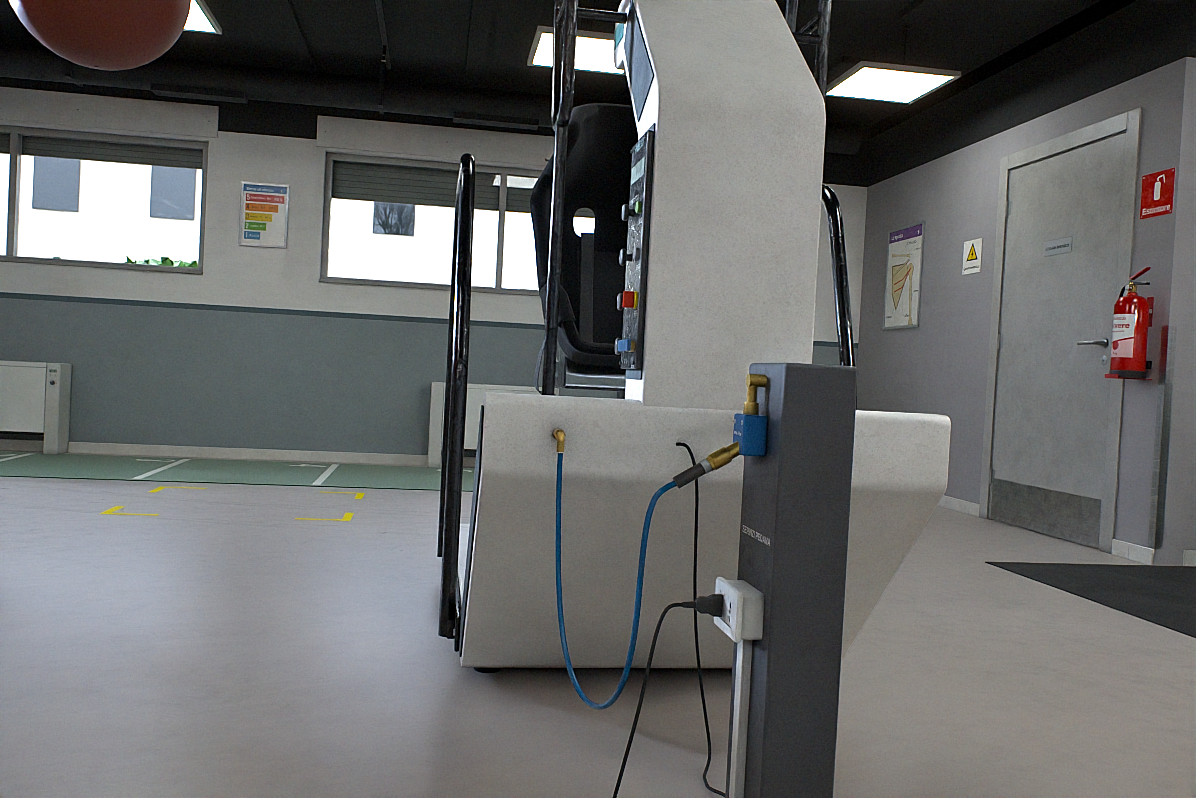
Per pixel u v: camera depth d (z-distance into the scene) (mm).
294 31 6034
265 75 6568
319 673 2321
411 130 7105
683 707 2216
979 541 4924
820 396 1494
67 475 5573
